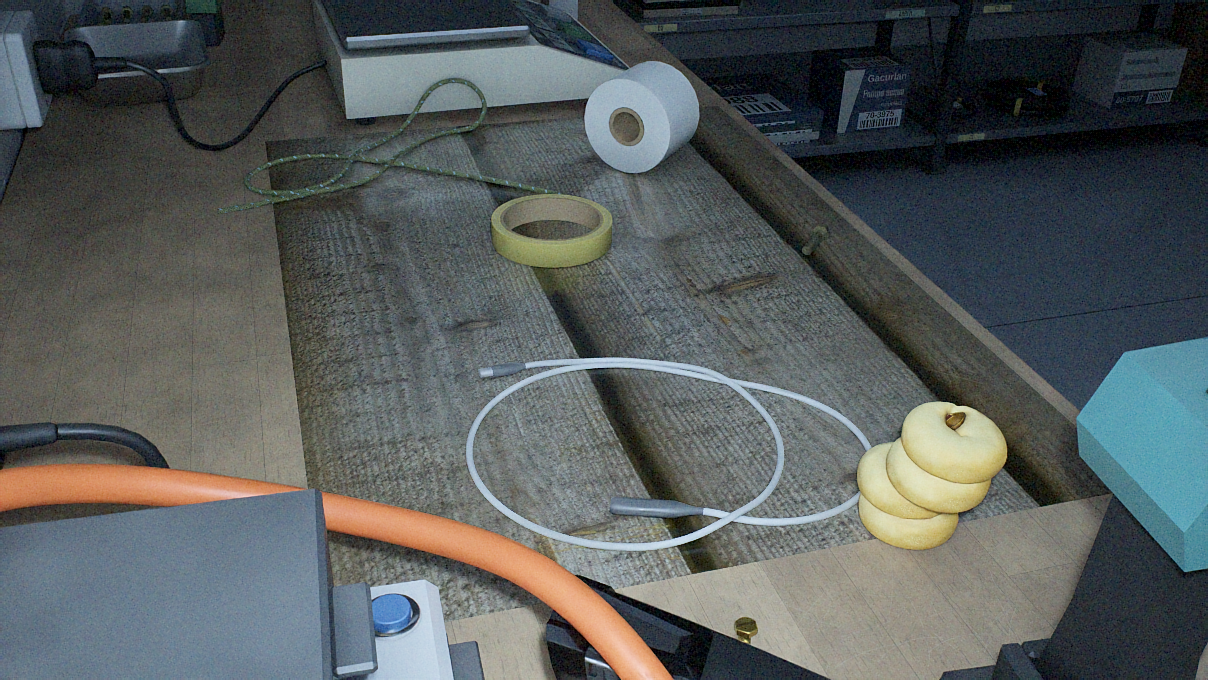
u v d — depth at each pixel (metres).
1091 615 0.444
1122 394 0.410
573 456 0.658
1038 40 3.815
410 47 1.097
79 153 1.029
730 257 0.883
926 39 3.687
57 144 1.046
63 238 0.882
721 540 0.599
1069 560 0.594
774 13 3.018
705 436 0.678
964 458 0.553
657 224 0.931
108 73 1.099
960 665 0.529
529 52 1.115
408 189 0.978
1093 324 2.641
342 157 1.028
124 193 0.957
